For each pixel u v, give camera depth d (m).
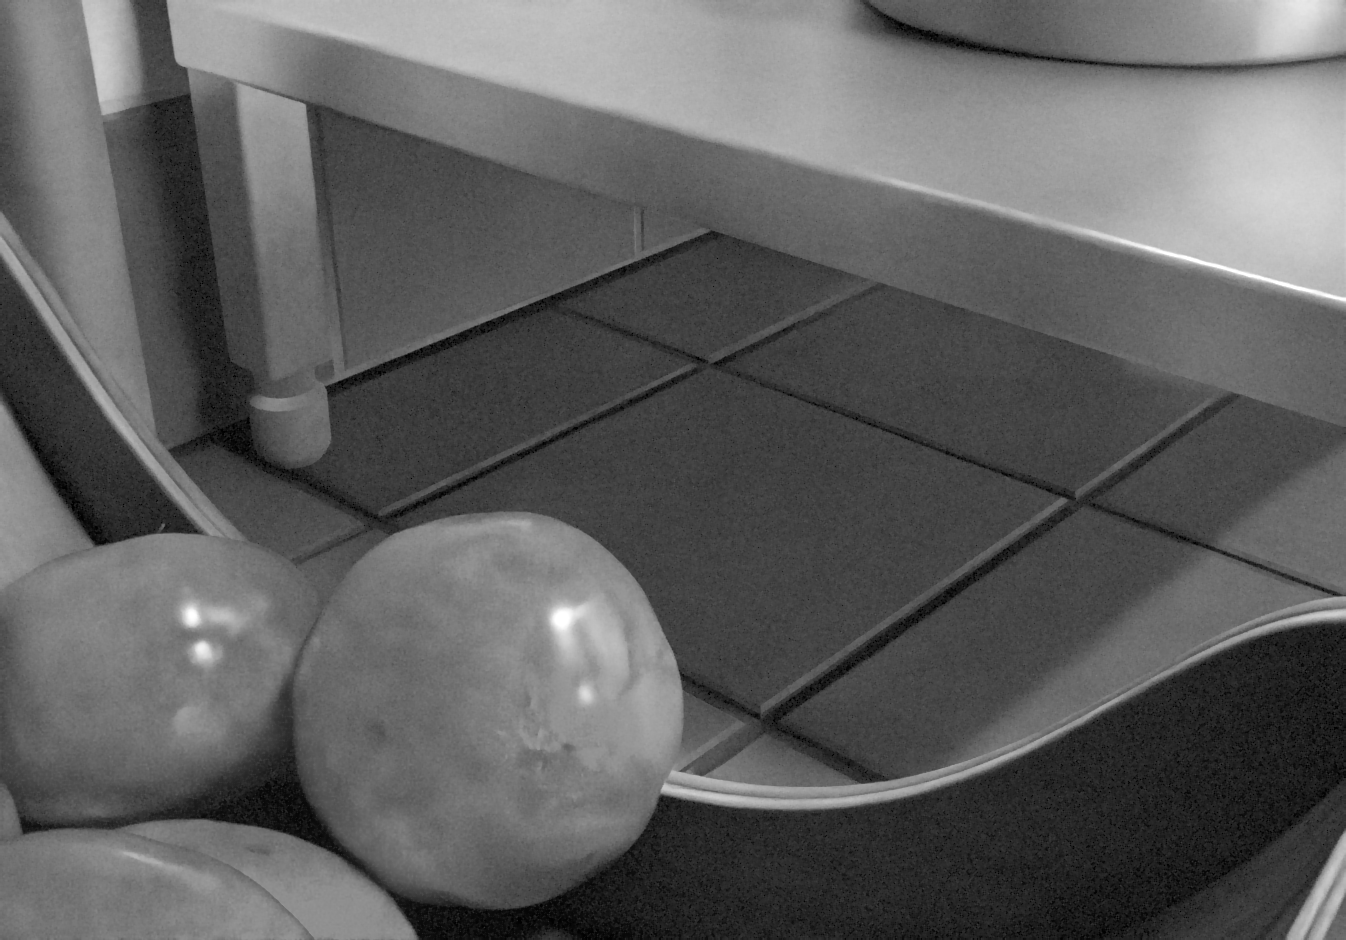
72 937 0.262
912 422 0.765
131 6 0.661
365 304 0.799
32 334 0.471
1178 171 0.449
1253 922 0.262
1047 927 0.340
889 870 0.360
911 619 0.631
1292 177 0.444
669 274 0.917
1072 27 0.530
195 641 0.383
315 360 0.709
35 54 0.554
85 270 0.592
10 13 0.546
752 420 0.766
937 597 0.644
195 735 0.385
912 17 0.569
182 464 0.734
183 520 0.464
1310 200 0.429
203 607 0.386
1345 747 0.285
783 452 0.739
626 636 0.362
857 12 0.600
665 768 0.371
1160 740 0.307
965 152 0.464
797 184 0.466
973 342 0.839
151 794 0.393
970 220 0.432
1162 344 0.408
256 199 0.662
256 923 0.280
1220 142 0.470
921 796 0.346
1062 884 0.334
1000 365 0.816
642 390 0.796
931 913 0.358
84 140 0.576
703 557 0.664
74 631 0.379
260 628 0.393
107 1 0.653
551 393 0.791
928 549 0.667
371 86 0.578
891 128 0.483
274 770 0.415
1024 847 0.336
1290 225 0.414
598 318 0.869
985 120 0.489
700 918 0.403
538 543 0.368
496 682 0.351
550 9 0.607
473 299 0.849
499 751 0.350
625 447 0.745
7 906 0.265
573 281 0.898
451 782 0.353
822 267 0.924
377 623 0.365
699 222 0.497
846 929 0.375
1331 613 0.279
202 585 0.389
